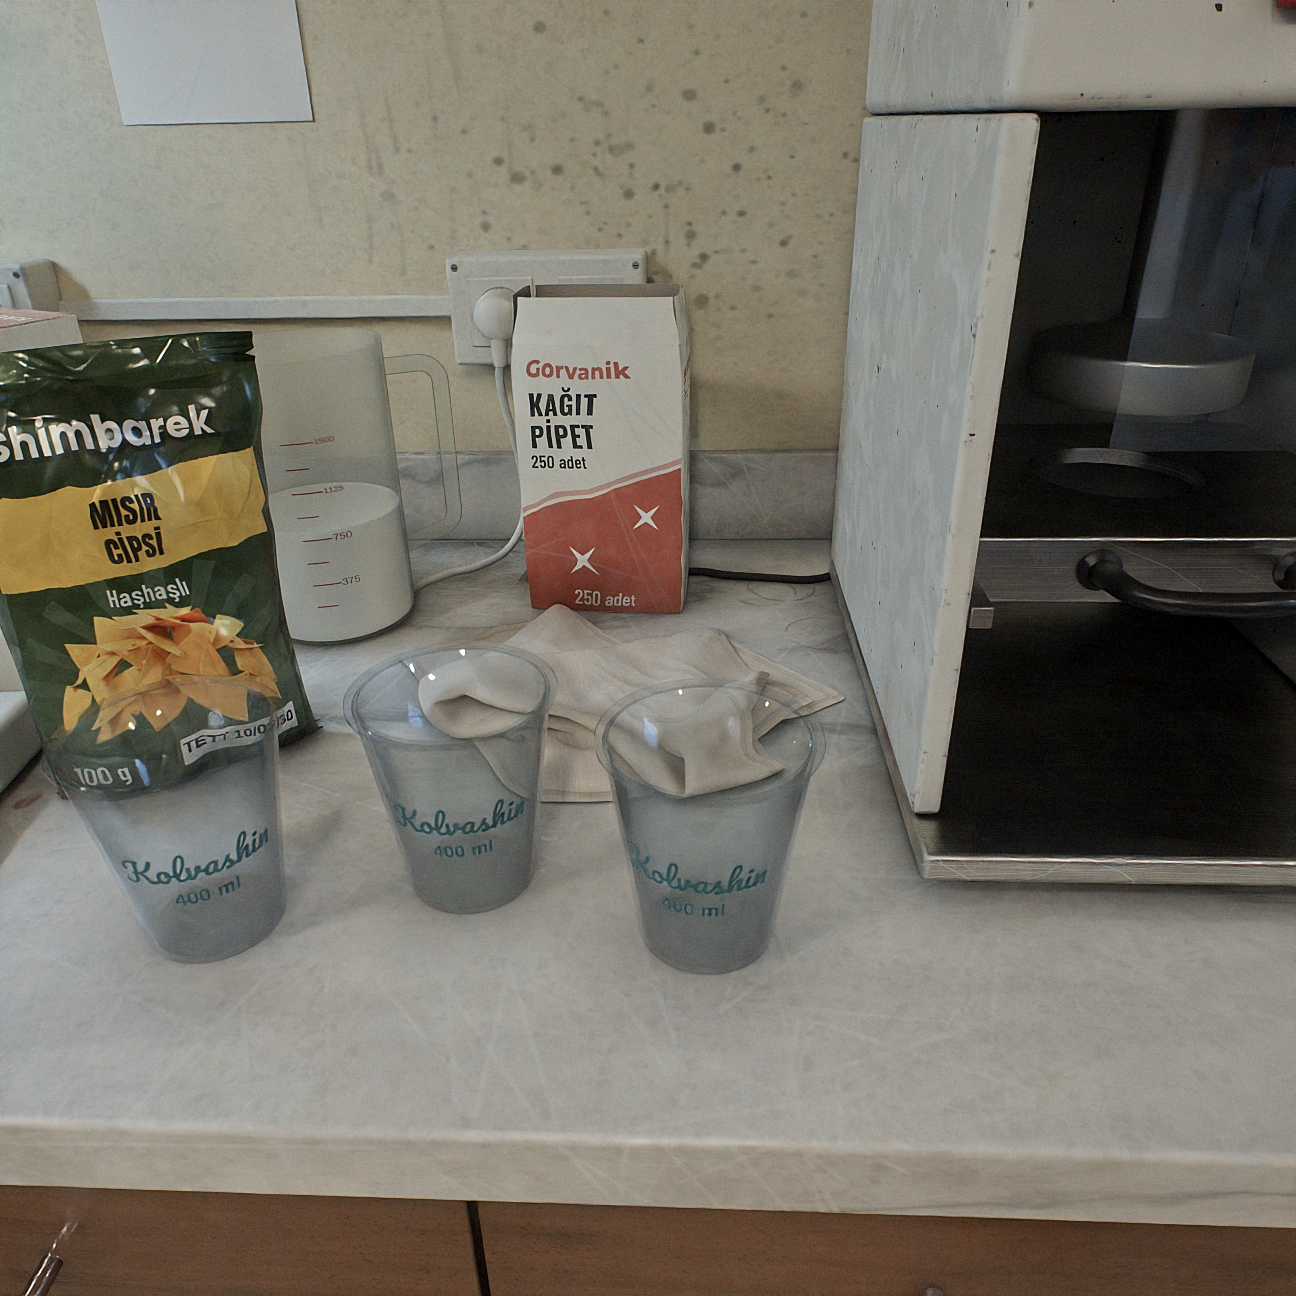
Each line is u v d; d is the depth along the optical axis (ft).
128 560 1.651
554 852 1.691
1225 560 1.549
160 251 2.682
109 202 2.631
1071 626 2.190
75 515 1.587
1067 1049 1.315
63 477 1.567
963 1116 1.231
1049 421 2.283
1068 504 1.711
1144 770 1.708
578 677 2.123
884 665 1.838
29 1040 1.362
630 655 2.213
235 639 1.776
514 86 2.463
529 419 2.304
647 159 2.523
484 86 2.466
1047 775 1.701
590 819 1.769
